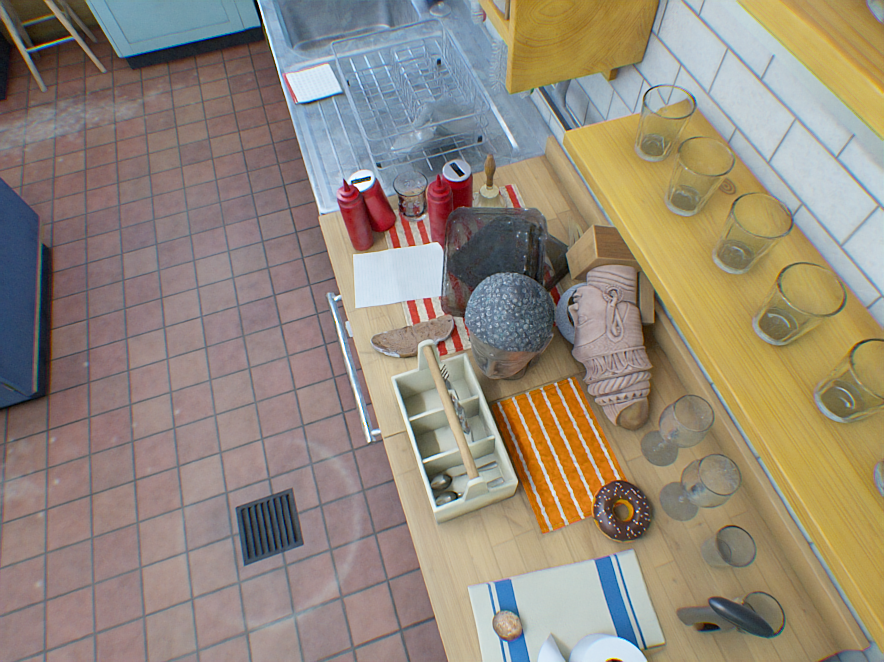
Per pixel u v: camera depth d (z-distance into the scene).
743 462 0.992
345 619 1.719
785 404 0.609
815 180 0.687
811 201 0.703
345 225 1.236
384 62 1.652
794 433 0.593
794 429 0.595
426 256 1.282
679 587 0.935
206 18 2.930
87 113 2.910
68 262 2.424
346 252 1.298
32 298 2.145
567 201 1.364
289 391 2.102
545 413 1.089
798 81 0.667
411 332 1.169
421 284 1.244
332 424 2.035
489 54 1.619
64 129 2.852
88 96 2.979
